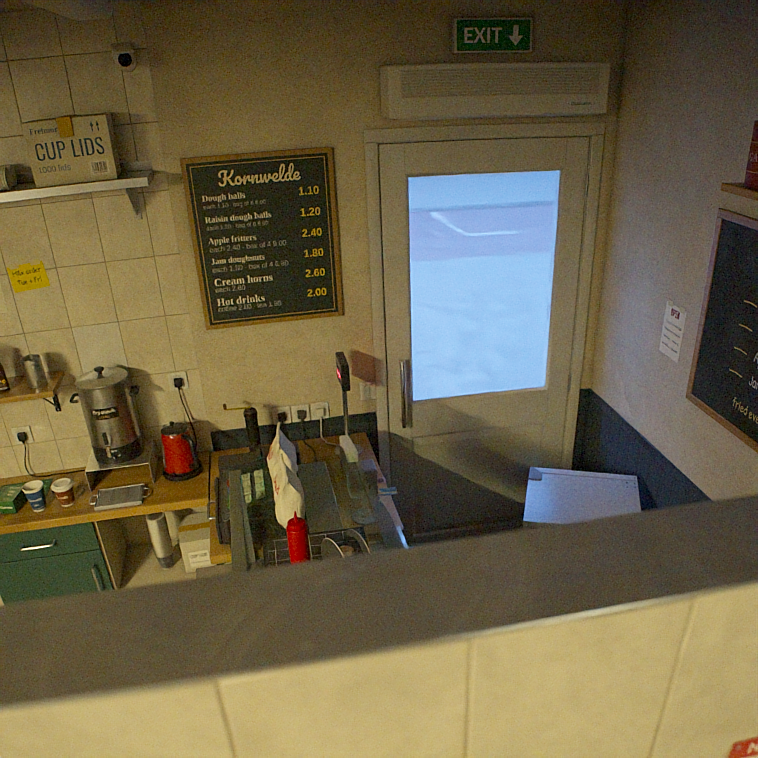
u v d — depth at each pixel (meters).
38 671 0.538
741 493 2.524
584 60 2.779
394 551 0.656
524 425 3.688
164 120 2.606
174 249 2.872
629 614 0.594
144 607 0.600
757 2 2.012
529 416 3.651
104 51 2.440
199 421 3.302
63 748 0.547
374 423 3.495
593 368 3.558
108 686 0.524
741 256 2.301
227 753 0.585
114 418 2.960
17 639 0.569
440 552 0.653
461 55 2.687
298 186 2.821
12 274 2.782
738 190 2.019
